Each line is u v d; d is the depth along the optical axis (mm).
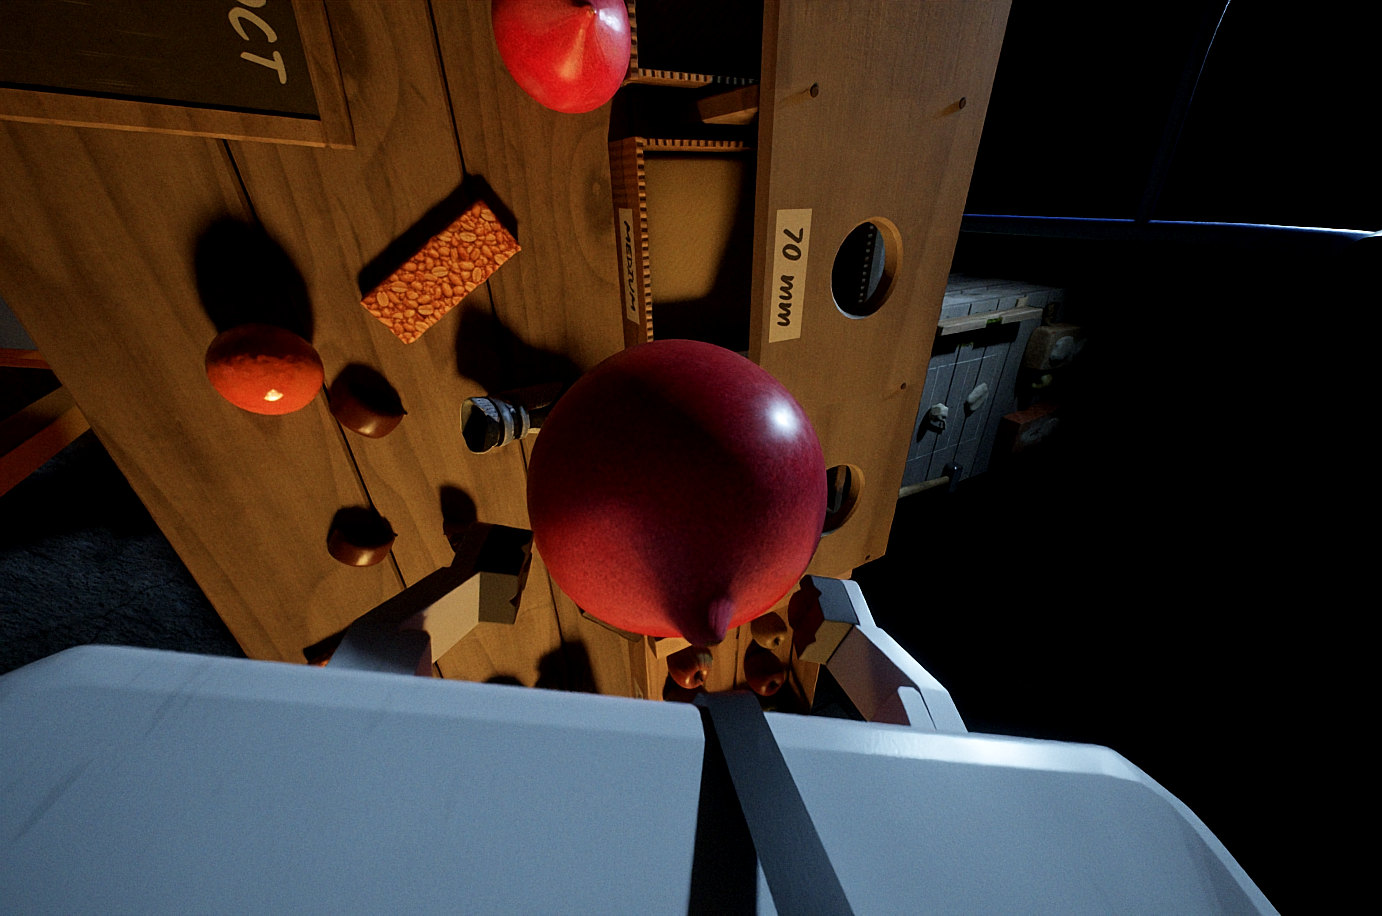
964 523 2701
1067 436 2829
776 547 112
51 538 953
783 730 87
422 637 91
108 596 1036
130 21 265
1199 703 2689
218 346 309
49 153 276
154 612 1088
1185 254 2412
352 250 356
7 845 53
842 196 353
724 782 77
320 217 340
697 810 73
